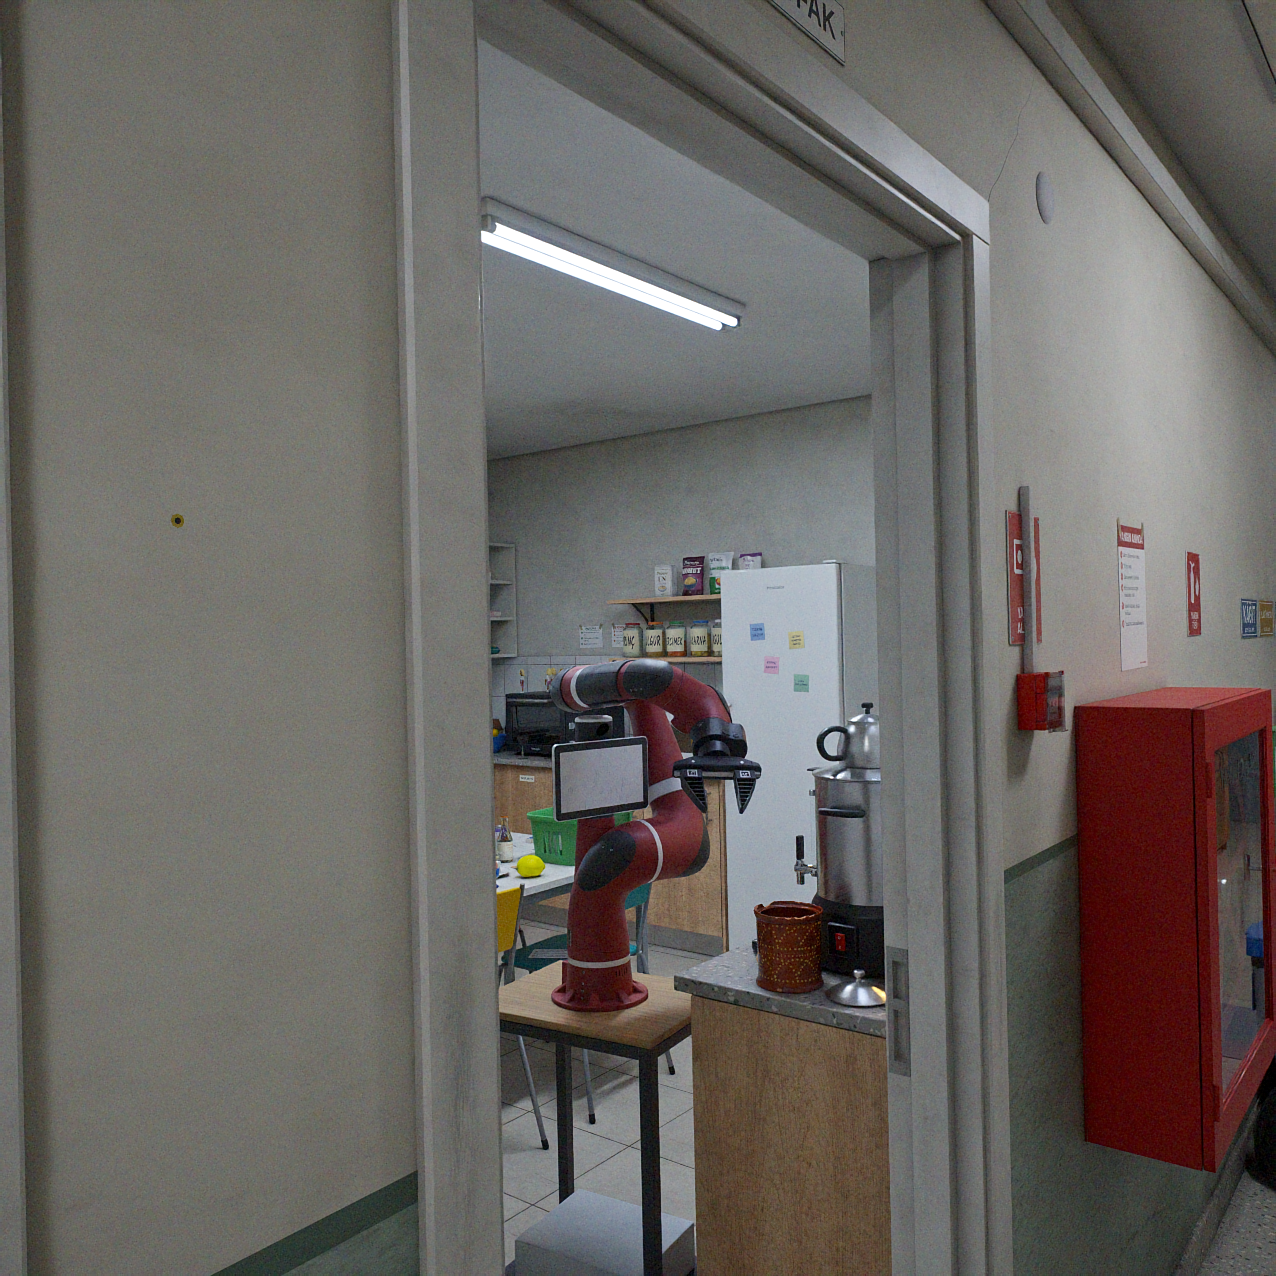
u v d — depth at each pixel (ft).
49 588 1.858
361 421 2.380
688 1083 12.279
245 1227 2.124
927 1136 5.202
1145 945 6.139
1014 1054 5.479
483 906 2.584
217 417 2.110
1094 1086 6.321
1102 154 7.076
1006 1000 5.298
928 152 4.849
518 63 7.143
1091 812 6.312
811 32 3.998
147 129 2.011
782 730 15.802
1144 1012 6.147
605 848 7.389
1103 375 6.993
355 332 2.372
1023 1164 5.550
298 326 2.258
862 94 4.342
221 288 2.122
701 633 18.569
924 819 5.191
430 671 2.470
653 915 17.619
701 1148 6.614
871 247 5.070
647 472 19.998
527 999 7.697
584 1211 7.999
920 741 5.199
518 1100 11.926
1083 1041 6.356
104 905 1.921
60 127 1.888
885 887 5.364
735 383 16.261
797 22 3.917
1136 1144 6.182
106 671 1.932
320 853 2.276
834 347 14.358
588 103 7.696
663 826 7.628
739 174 4.331
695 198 9.398
